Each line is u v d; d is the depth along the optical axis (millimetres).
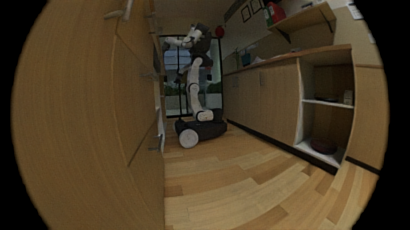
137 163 230
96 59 95
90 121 91
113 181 113
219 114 1487
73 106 63
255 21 1371
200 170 797
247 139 1297
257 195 488
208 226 345
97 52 94
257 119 1249
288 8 712
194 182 667
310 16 435
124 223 90
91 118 93
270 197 446
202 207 463
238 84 1572
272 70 925
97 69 102
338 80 468
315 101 561
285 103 835
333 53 326
